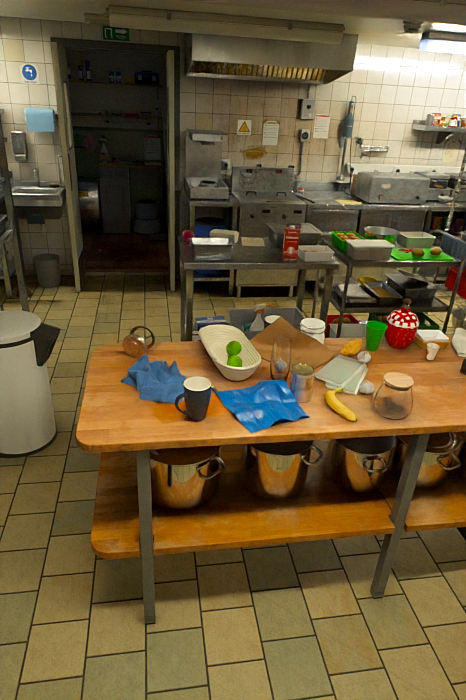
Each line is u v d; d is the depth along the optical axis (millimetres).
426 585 2042
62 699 1595
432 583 2052
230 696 1628
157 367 1739
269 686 1663
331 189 5105
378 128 4920
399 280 3514
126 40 4258
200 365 1817
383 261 3126
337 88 4693
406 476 1687
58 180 4689
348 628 1859
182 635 1802
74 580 1979
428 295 3416
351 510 1831
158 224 6719
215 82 4512
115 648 1748
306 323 1925
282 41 3744
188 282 2962
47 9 3521
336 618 1892
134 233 6716
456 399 1698
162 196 6499
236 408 1546
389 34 3802
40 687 1623
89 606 1884
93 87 6145
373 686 1679
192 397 1448
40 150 4549
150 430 1457
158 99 6309
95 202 6466
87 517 2270
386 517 1809
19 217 4563
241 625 1848
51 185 4640
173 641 1781
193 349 1927
